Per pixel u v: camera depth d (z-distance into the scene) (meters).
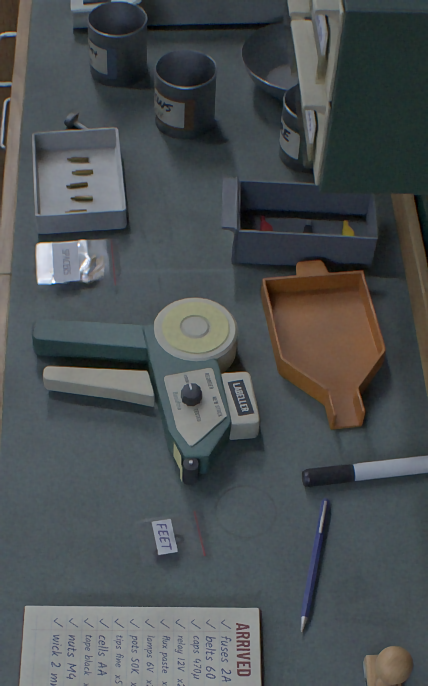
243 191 1.272
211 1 1.427
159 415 1.165
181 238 1.281
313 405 1.176
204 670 1.022
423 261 1.209
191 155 1.346
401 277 1.263
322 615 1.065
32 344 1.204
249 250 1.246
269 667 1.039
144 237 1.280
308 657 1.045
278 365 1.188
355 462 1.145
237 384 1.145
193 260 1.266
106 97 1.393
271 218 1.296
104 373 1.154
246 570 1.085
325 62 0.792
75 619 1.041
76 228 1.275
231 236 1.284
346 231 1.279
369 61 0.755
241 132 1.368
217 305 1.189
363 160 0.833
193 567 1.085
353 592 1.077
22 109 1.380
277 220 1.295
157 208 1.302
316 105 0.796
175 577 1.079
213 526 1.106
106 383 1.149
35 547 1.090
